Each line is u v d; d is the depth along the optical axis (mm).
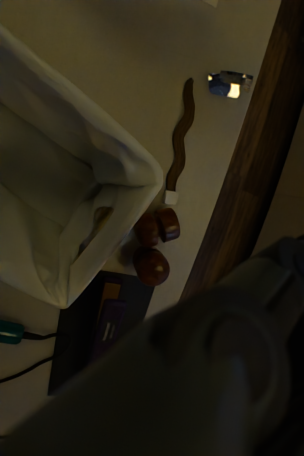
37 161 239
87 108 132
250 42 297
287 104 1401
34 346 306
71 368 334
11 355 297
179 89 284
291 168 1321
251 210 1510
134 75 261
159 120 286
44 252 190
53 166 248
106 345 277
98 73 247
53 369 324
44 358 317
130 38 247
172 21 256
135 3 236
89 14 225
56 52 226
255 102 1317
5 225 172
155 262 271
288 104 1404
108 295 306
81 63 238
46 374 325
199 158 318
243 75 250
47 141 237
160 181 161
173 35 262
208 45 279
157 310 361
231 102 312
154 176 159
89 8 223
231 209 1452
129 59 254
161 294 355
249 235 1560
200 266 1483
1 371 298
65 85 124
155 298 354
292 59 1328
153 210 315
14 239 164
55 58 227
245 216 1505
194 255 357
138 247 322
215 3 265
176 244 341
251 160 1411
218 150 325
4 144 221
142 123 280
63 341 316
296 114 1447
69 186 258
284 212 1297
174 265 349
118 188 190
